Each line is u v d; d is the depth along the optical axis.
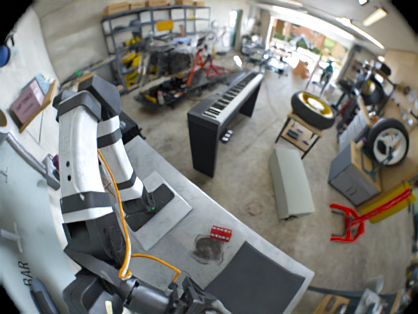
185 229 0.432
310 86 3.480
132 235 0.402
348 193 1.307
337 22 1.632
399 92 0.659
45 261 0.099
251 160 1.670
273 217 1.289
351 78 3.525
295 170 1.351
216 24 2.817
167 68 1.867
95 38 1.456
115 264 0.125
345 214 1.210
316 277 0.897
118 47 1.889
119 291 0.112
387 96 1.005
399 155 0.632
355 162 1.093
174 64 1.661
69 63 1.358
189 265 0.367
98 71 2.031
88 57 1.630
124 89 2.393
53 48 0.836
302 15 2.483
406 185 0.531
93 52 1.646
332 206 1.287
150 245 0.382
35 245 0.097
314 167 1.662
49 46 0.727
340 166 1.360
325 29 2.798
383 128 0.702
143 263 0.354
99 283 0.089
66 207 0.110
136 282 0.146
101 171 0.530
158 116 2.073
